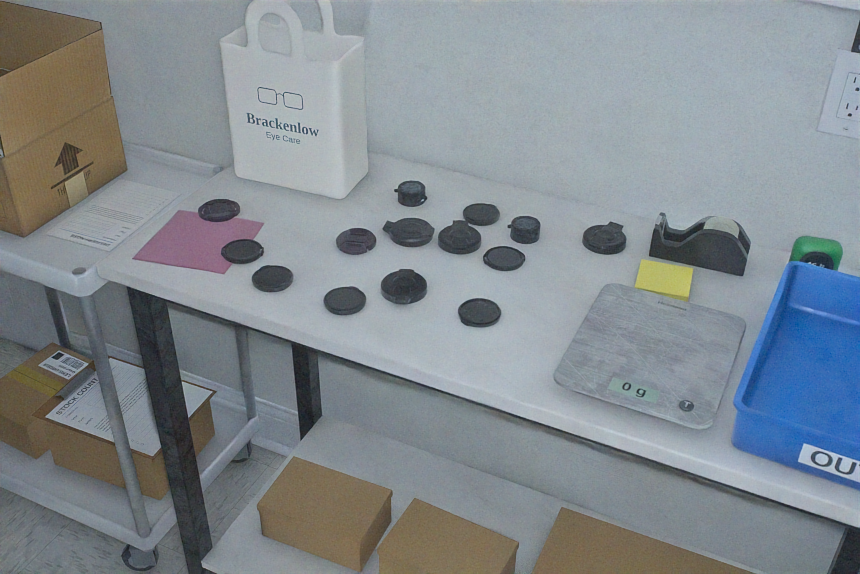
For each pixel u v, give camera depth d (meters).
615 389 1.168
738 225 1.412
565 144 1.568
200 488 1.738
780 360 1.247
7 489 2.095
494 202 1.570
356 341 1.273
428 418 2.076
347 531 1.759
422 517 1.788
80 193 1.781
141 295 1.447
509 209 1.552
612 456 1.896
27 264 1.598
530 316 1.322
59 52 1.629
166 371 1.541
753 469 1.094
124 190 1.822
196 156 1.959
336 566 1.805
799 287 1.324
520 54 1.517
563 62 1.492
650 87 1.452
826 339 1.283
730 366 1.206
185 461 1.667
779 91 1.370
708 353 1.227
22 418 2.107
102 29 1.704
